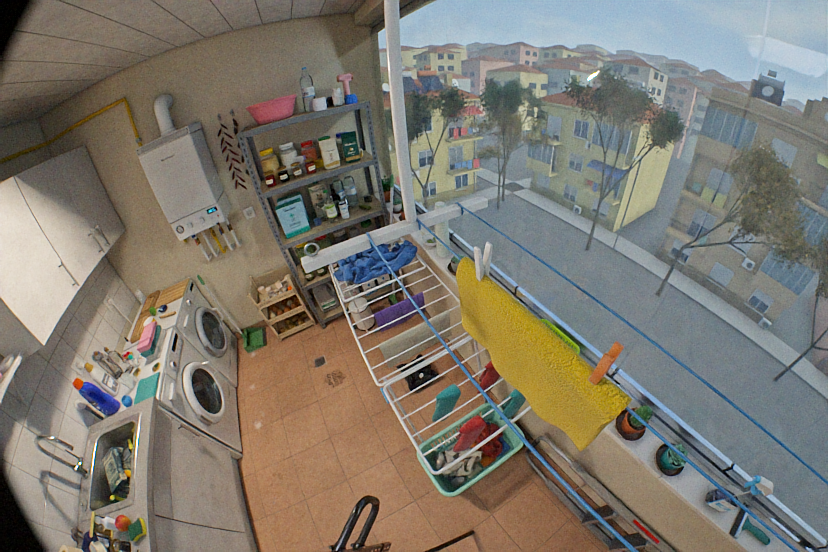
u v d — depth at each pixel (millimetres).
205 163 1164
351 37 1479
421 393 1837
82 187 544
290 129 1589
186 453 742
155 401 685
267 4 800
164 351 940
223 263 1673
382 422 1632
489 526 1143
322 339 2143
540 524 1146
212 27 765
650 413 701
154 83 759
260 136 1465
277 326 2149
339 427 1558
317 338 2145
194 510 559
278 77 1331
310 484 1208
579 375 262
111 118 626
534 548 1032
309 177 1571
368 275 1440
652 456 711
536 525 1142
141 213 1036
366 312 2170
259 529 881
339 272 1496
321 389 1770
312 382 1805
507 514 1201
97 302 733
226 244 1634
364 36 1529
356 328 2238
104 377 573
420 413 1713
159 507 390
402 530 1088
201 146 1119
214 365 1418
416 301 1405
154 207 1101
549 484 1323
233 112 1246
